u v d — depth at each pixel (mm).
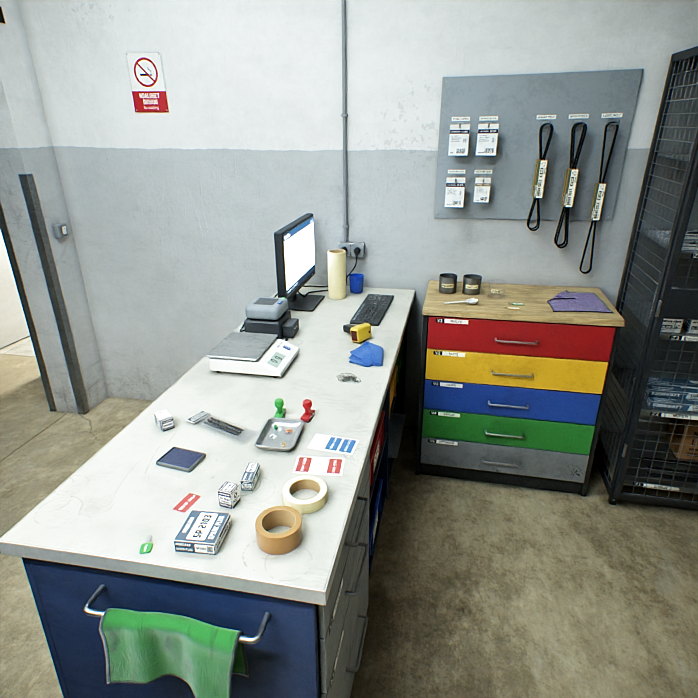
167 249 3177
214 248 3111
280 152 2817
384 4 2463
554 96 2453
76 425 3366
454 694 1787
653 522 2530
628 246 2644
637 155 2491
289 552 1161
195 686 1164
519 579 2218
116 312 3429
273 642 1192
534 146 2548
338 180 2810
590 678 1841
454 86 2519
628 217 2598
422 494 2713
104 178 3083
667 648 1946
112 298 3393
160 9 2670
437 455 2763
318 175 2822
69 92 2929
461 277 2877
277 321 2257
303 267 2704
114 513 1286
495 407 2587
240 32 2633
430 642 1957
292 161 2822
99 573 1221
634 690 1807
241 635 1108
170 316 3357
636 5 2284
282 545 1146
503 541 2413
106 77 2855
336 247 2956
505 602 2115
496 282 2849
